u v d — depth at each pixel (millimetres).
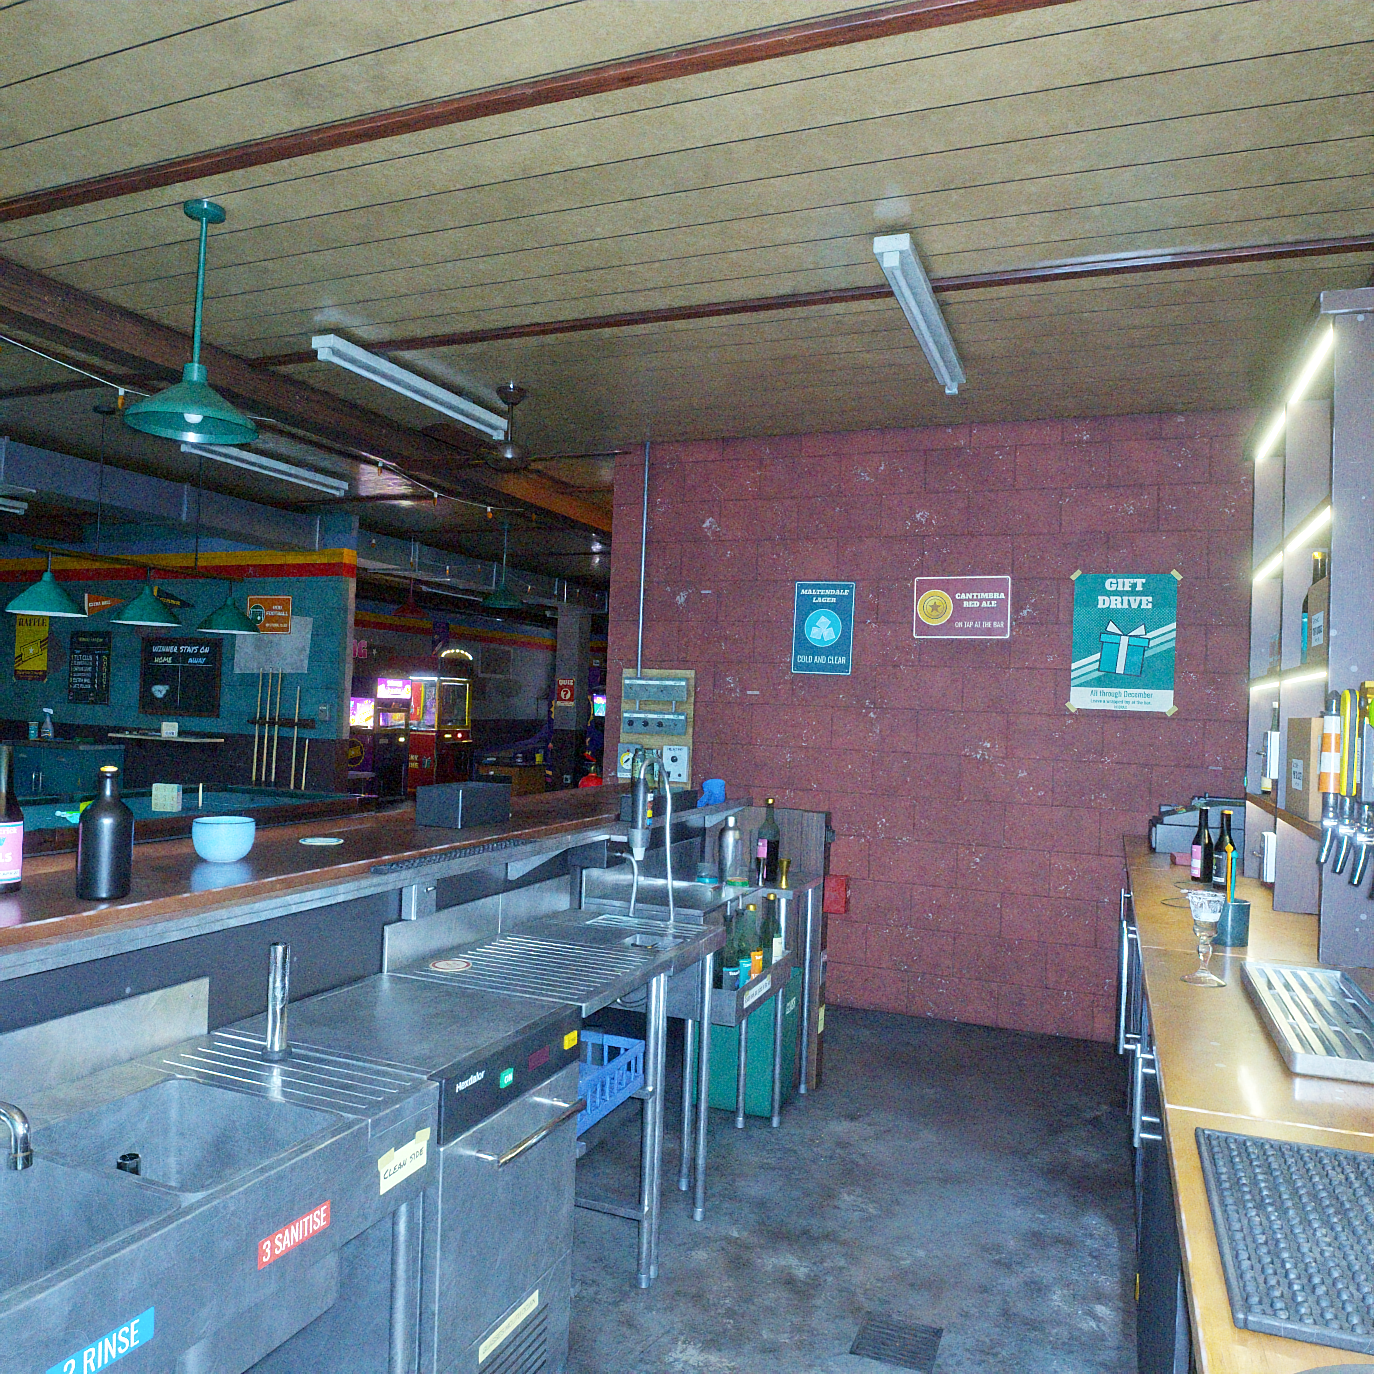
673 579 5327
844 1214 2888
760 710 5136
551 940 2626
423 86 2275
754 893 3428
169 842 2077
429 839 2431
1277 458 3301
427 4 1997
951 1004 4759
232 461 5731
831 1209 2915
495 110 2325
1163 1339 1484
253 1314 1304
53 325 3446
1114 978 4508
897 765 4882
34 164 2658
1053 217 2774
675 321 3656
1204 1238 970
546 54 2147
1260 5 1898
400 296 3507
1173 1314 1344
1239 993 1870
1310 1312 831
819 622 5037
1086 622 4592
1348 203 2614
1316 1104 1325
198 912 1658
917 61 2124
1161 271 3078
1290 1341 806
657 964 2429
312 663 7865
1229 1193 1040
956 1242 2750
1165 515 4487
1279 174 2494
